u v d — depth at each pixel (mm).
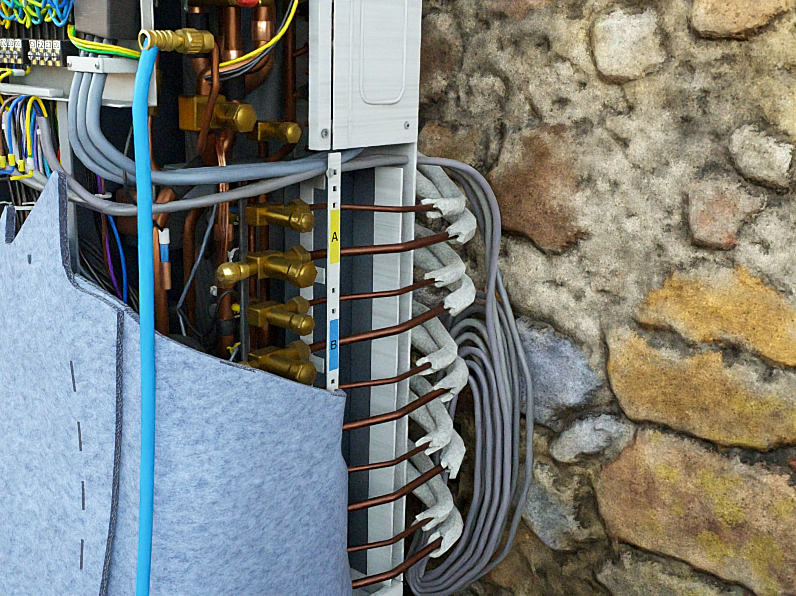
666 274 970
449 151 1109
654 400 993
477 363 1099
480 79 1076
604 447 1055
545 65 1018
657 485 1015
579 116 1009
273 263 822
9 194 906
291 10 773
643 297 991
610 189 999
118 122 982
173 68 1021
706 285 937
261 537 817
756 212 894
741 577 970
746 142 879
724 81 900
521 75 1038
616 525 1065
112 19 698
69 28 737
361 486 1038
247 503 799
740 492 947
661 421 997
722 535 974
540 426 1130
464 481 1215
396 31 866
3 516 865
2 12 778
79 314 763
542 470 1111
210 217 888
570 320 1056
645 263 983
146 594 760
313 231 930
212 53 743
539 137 1031
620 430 1038
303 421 816
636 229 983
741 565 967
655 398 992
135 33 716
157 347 740
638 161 975
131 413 771
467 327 1116
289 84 904
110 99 768
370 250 898
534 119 1047
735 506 954
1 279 836
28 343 814
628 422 1035
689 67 917
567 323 1059
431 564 1278
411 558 1020
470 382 1097
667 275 968
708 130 917
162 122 1023
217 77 749
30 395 828
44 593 839
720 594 993
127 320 752
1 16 810
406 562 1015
